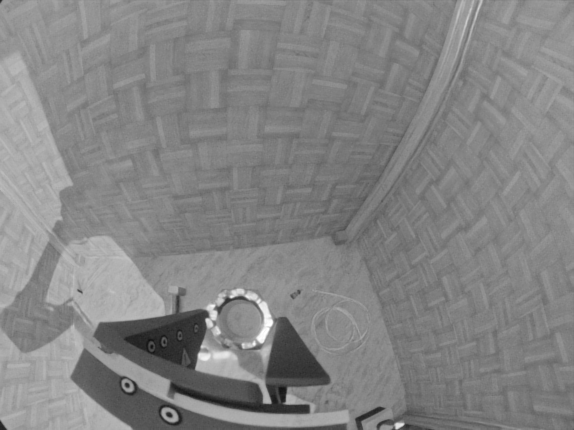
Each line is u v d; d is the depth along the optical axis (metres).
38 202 0.133
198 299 0.379
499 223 0.154
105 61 0.085
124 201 0.254
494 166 0.154
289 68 0.178
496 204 0.159
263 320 0.129
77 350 0.158
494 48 0.068
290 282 0.443
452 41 0.123
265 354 0.336
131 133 0.177
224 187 0.300
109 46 0.073
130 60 0.105
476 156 0.184
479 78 0.127
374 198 0.406
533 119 0.062
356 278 0.472
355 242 0.530
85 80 0.083
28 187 0.095
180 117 0.190
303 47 0.160
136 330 0.055
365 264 0.490
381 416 0.209
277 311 0.398
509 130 0.111
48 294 0.139
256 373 0.307
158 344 0.064
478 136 0.171
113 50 0.081
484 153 0.168
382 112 0.248
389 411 0.216
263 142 0.253
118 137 0.171
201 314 0.122
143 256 0.398
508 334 0.092
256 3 0.106
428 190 0.289
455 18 0.085
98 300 0.288
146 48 0.105
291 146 0.270
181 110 0.183
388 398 0.275
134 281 0.358
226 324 0.138
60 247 0.229
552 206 0.056
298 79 0.192
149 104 0.160
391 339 0.375
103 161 0.183
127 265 0.374
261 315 0.131
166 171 0.243
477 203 0.194
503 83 0.087
